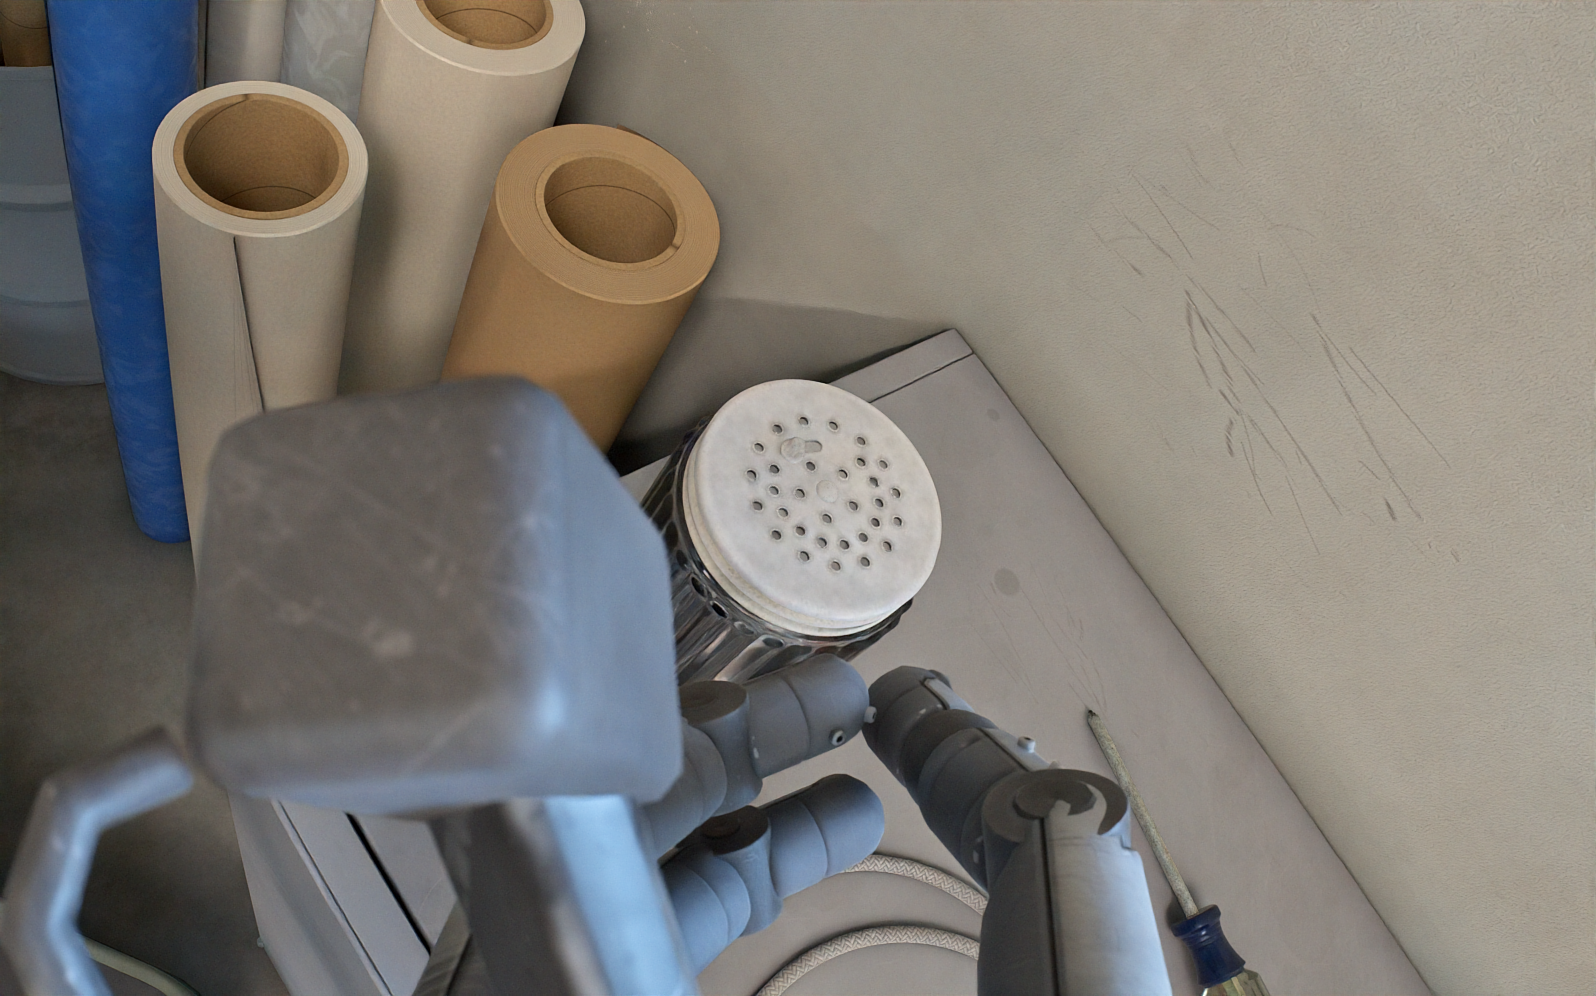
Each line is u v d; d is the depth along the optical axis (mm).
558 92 659
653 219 632
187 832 1181
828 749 176
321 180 564
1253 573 509
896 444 309
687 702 168
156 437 1110
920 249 588
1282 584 499
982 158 535
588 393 635
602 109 753
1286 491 480
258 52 860
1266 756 536
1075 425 556
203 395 603
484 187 687
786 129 628
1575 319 363
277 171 570
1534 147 353
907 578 288
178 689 1252
